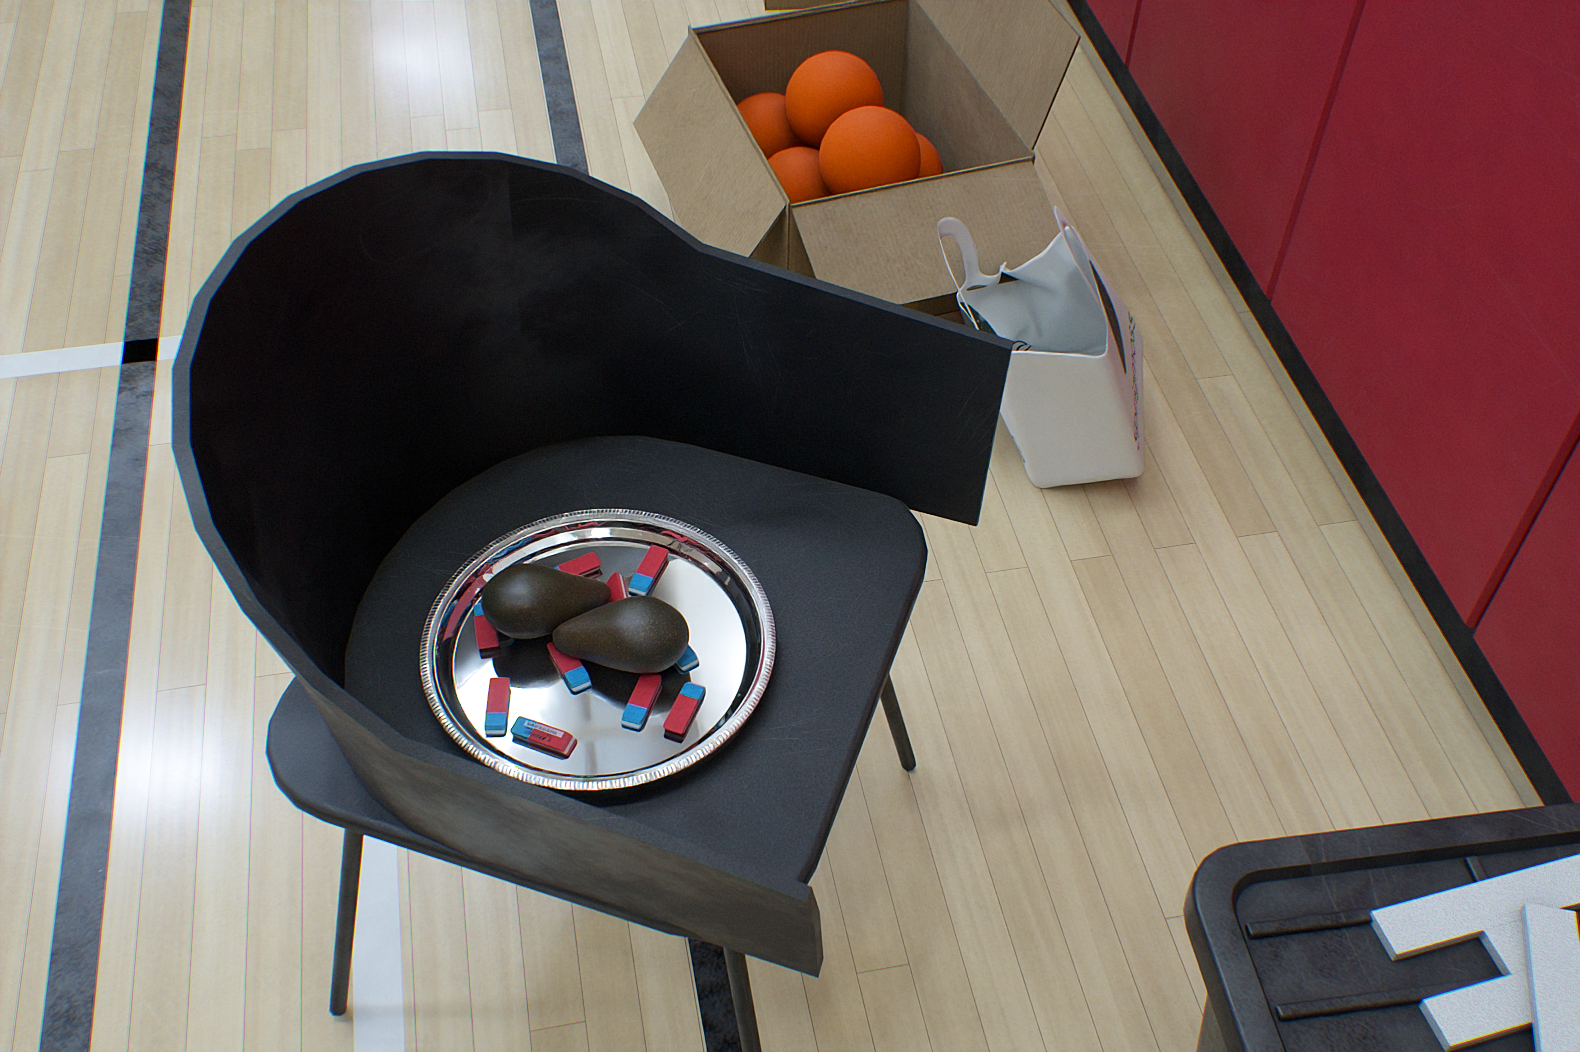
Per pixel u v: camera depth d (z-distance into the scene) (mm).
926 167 2399
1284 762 1853
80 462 2145
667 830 1265
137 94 2726
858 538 1474
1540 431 1654
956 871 1751
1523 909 1302
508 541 1441
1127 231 2515
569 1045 1613
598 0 2952
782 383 1474
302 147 2631
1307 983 1277
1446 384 1814
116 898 1714
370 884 1730
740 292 1437
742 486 1516
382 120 2686
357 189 1279
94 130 2654
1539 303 1627
